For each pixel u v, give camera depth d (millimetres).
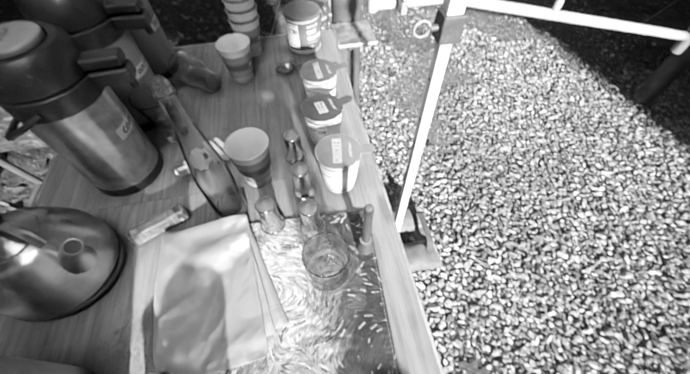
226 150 638
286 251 627
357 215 672
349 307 567
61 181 730
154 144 793
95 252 546
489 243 1440
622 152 1755
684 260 1394
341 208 687
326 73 781
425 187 1611
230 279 587
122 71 543
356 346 531
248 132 673
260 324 542
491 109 1947
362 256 621
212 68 968
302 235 647
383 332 543
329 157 630
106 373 513
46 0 559
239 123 833
